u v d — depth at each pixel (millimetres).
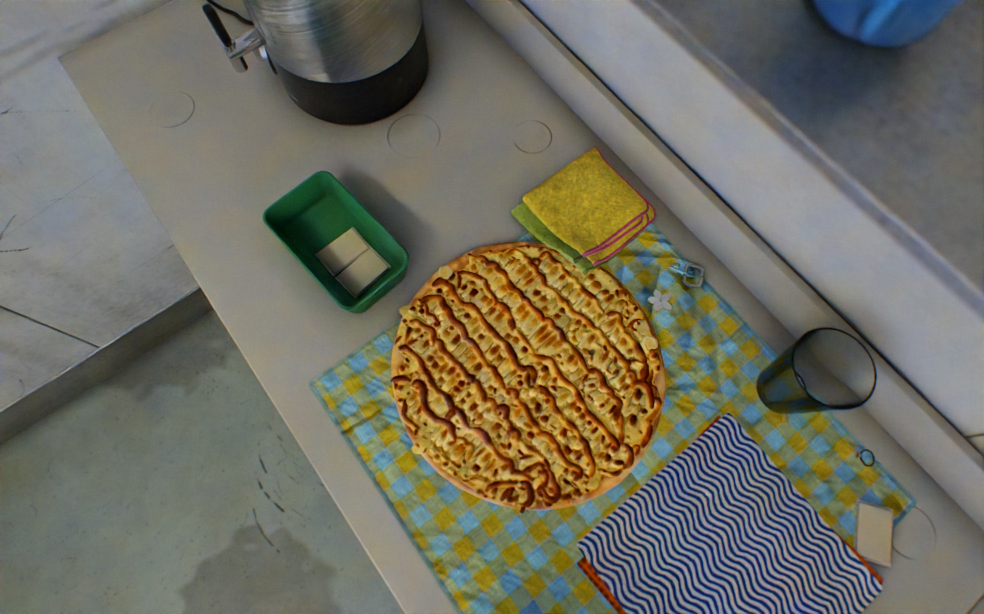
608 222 776
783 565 641
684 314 749
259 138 836
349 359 720
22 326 1270
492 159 830
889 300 600
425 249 777
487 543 646
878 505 665
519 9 829
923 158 295
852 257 607
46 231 1123
